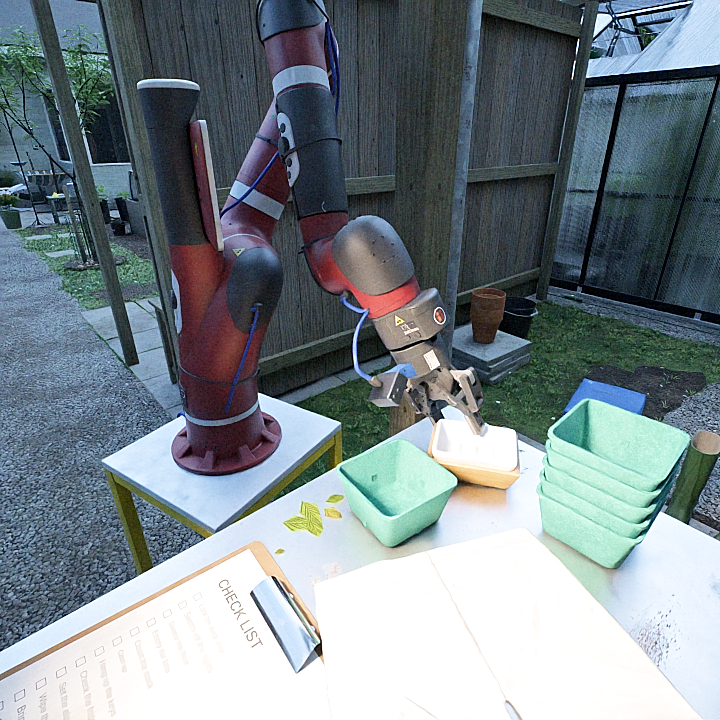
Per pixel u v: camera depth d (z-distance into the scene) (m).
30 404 2.516
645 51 3.456
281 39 0.666
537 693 0.391
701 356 2.993
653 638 0.436
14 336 3.396
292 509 0.592
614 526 0.471
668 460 0.504
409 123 0.863
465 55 0.864
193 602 0.469
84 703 0.386
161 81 0.594
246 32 1.811
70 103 2.300
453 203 0.983
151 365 2.938
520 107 3.103
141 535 0.931
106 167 9.153
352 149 2.321
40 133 10.631
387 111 2.387
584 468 0.471
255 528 0.564
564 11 3.075
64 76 2.251
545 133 3.399
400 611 0.460
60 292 4.361
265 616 0.452
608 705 0.383
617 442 0.543
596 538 0.493
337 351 2.722
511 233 3.540
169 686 0.397
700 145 3.182
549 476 0.511
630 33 4.438
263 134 0.860
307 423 0.946
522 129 3.198
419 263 0.949
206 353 0.740
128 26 1.472
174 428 0.934
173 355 2.054
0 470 2.013
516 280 3.747
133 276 4.871
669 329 3.412
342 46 2.100
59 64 2.224
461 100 0.897
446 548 0.531
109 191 9.323
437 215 0.926
